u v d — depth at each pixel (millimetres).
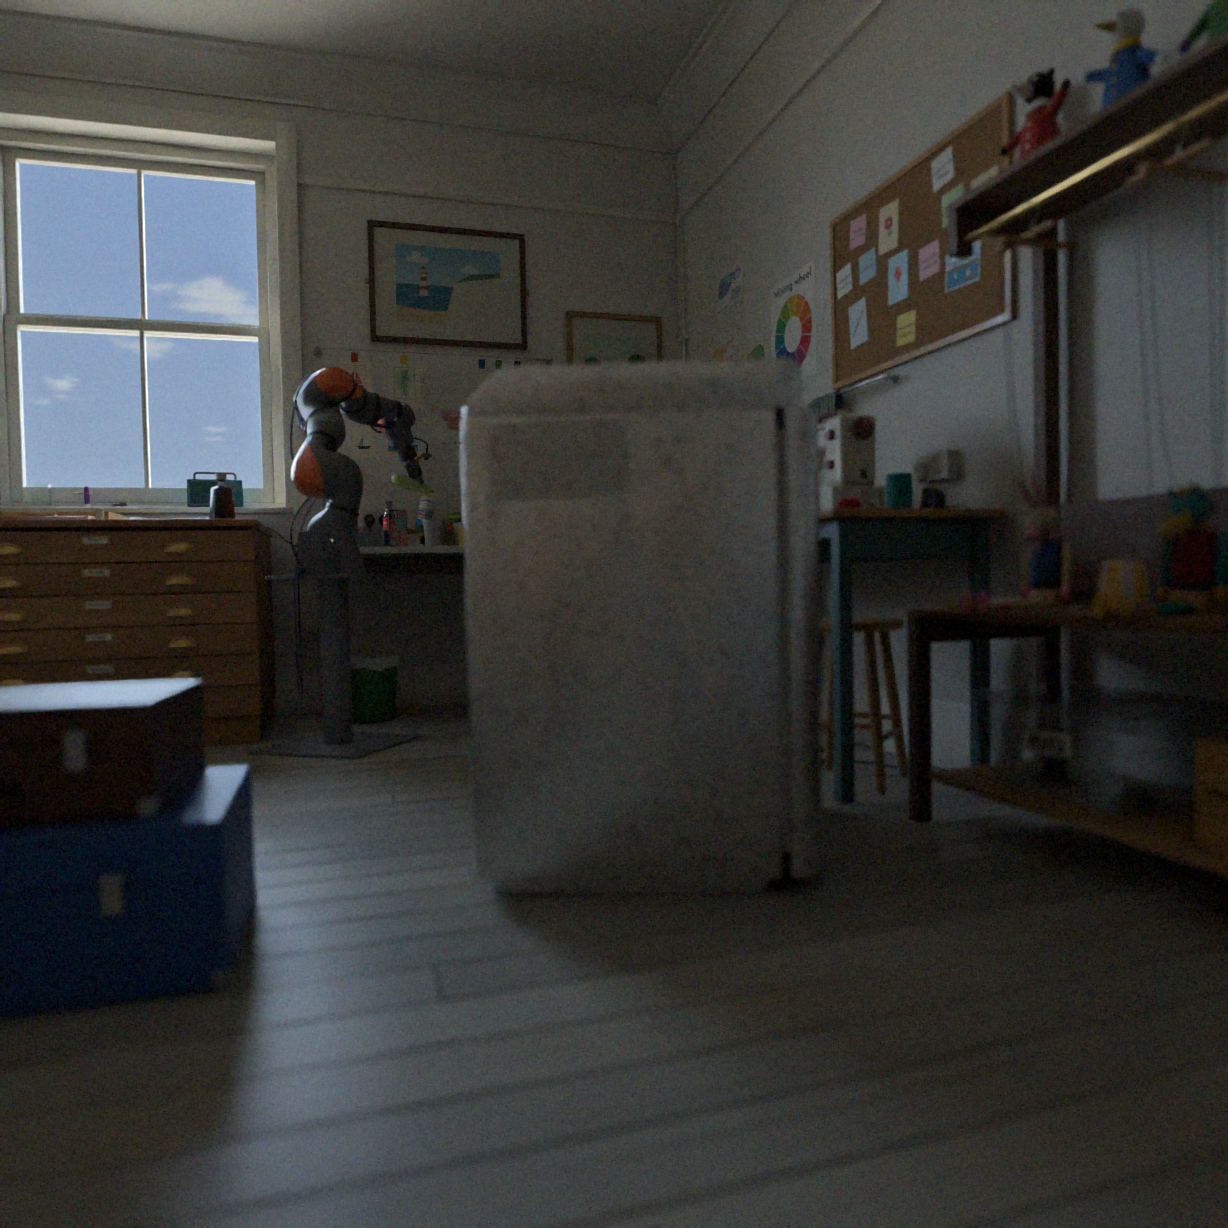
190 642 3205
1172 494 1572
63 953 1206
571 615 1594
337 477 3136
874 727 2354
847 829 2030
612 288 4479
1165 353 1905
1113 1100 956
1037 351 2160
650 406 1588
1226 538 1507
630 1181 848
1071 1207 795
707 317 4258
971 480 2516
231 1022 1177
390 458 4175
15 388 3816
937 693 2693
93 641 3125
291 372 4009
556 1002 1220
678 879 1637
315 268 4047
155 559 3180
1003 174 1902
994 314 2387
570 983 1278
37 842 1193
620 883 1642
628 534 1584
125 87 3785
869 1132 915
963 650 2573
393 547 3588
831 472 2545
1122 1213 784
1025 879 1667
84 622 3116
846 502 2323
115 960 1226
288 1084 1026
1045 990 1218
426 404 4218
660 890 1639
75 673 3112
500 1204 819
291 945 1432
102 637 3133
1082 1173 840
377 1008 1212
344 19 3650
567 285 4408
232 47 3779
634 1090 1003
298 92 3967
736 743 1591
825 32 3160
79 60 3691
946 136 2535
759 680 1585
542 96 4214
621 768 1601
